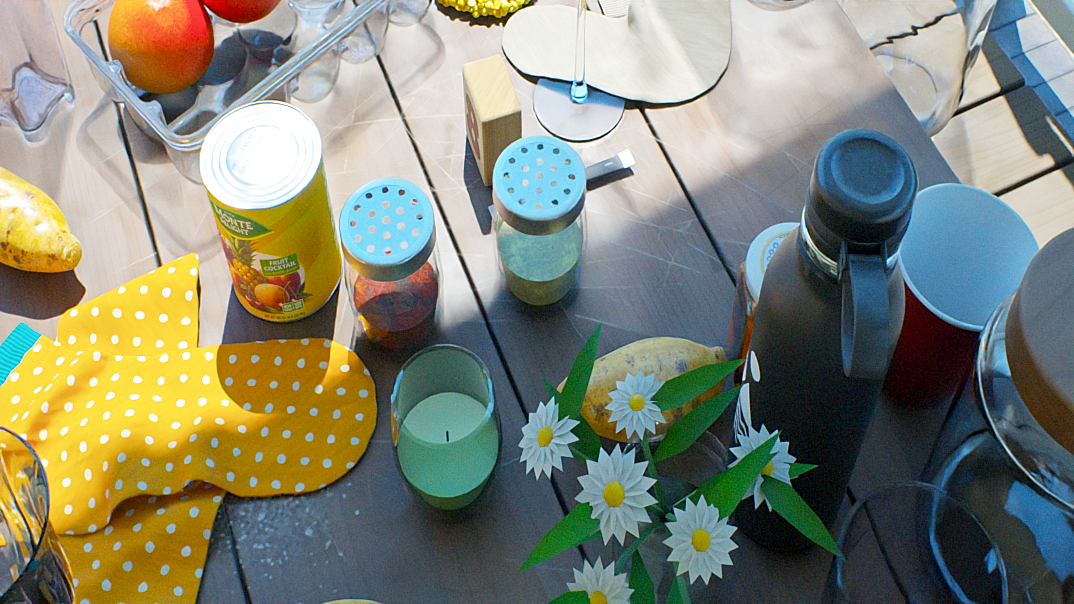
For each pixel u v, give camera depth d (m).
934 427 0.802
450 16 0.988
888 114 0.934
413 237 0.765
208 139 0.789
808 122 0.931
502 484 0.784
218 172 0.776
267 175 0.774
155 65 0.890
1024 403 0.609
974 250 0.787
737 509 0.753
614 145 0.921
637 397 0.615
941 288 0.817
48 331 0.842
